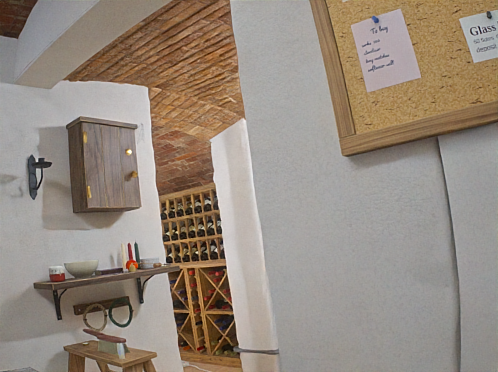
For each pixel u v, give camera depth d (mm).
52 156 1645
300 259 693
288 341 704
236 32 784
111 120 1768
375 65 595
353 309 632
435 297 555
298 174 698
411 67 560
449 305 544
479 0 485
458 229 535
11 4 1372
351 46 619
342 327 641
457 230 535
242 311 2843
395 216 596
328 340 656
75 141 1671
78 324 1583
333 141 660
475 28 494
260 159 746
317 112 678
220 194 2978
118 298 1759
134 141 1869
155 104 2381
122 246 1805
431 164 568
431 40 540
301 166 695
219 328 3103
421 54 551
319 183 674
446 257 552
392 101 581
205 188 3276
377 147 589
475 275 515
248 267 2820
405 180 587
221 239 3574
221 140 2980
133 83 2077
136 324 1836
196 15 1444
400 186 592
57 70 1505
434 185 562
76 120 1651
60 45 1314
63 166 1683
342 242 647
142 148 2082
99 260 1748
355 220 635
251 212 2810
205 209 3288
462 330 519
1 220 1397
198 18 1476
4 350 1261
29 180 1523
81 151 1646
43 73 1498
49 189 1607
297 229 697
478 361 496
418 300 569
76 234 1678
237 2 786
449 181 545
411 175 582
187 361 3334
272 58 733
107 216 1831
